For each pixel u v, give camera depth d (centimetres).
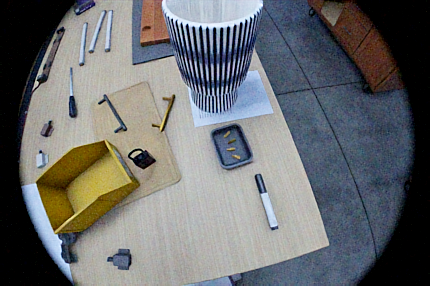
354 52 150.8
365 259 108.0
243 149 46.9
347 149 139.3
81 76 57.8
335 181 130.0
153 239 39.6
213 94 40.3
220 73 34.2
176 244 39.2
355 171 132.4
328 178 131.0
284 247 38.7
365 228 116.4
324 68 170.9
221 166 43.5
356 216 120.0
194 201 42.7
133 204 42.4
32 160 46.5
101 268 36.9
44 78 56.7
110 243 39.0
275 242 39.1
